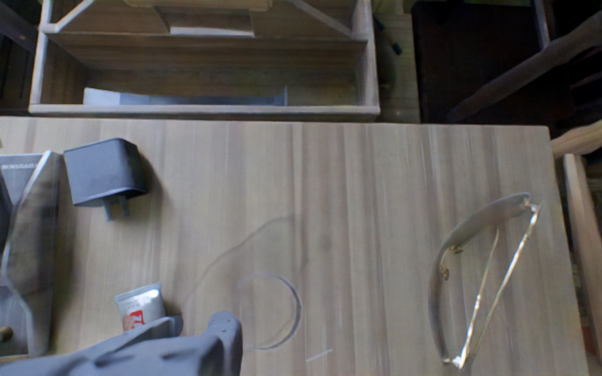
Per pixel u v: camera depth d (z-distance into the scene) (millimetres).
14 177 186
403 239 209
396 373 193
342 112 316
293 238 202
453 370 197
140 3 256
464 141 226
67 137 201
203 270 194
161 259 193
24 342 171
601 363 285
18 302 175
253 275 196
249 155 210
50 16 307
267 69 378
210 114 307
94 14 271
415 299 202
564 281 214
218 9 384
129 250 192
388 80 410
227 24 394
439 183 219
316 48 335
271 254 199
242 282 195
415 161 220
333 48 336
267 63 364
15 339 171
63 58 324
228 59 352
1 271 153
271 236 201
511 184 224
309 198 208
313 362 190
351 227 207
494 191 221
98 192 172
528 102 593
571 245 467
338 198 210
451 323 202
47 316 178
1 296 174
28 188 171
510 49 612
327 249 203
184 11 385
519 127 233
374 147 219
